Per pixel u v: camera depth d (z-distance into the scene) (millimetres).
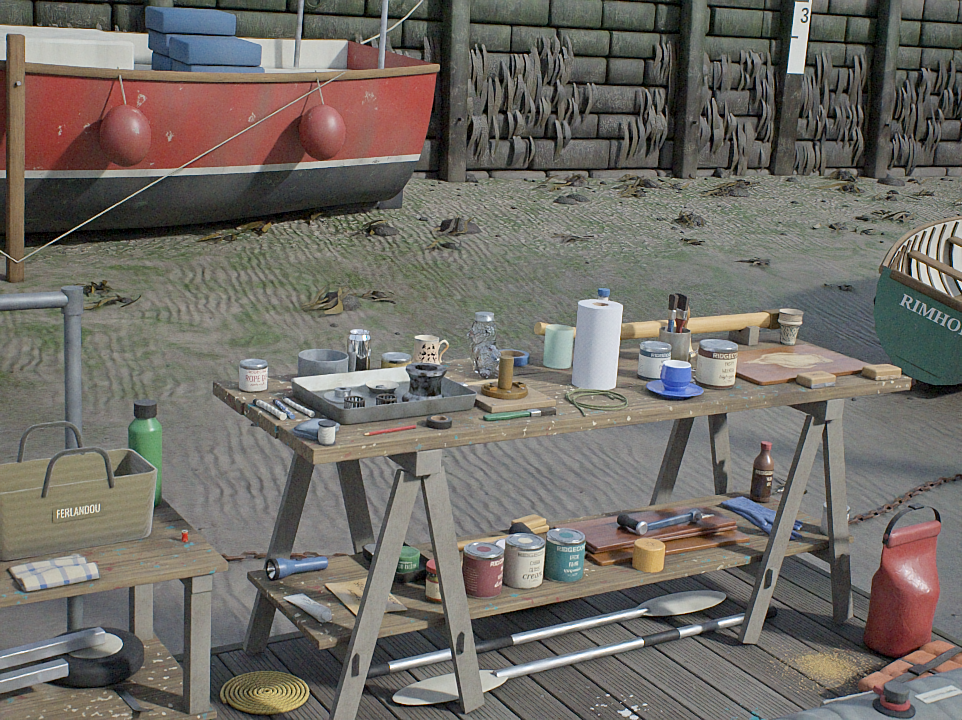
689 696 3894
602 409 3709
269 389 3700
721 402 3879
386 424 3468
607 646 4093
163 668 3563
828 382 4094
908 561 4174
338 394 3625
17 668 3514
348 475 3976
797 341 4646
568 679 3943
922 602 4150
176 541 3386
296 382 3661
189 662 3319
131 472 3496
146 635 3705
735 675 4033
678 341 4194
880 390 4205
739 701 3883
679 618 4388
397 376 3827
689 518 4301
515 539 3883
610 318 3855
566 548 3890
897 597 4154
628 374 4089
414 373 3601
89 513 3283
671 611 4387
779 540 4175
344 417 3427
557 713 3751
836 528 4294
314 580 3827
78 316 3510
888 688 2531
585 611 4394
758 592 4183
